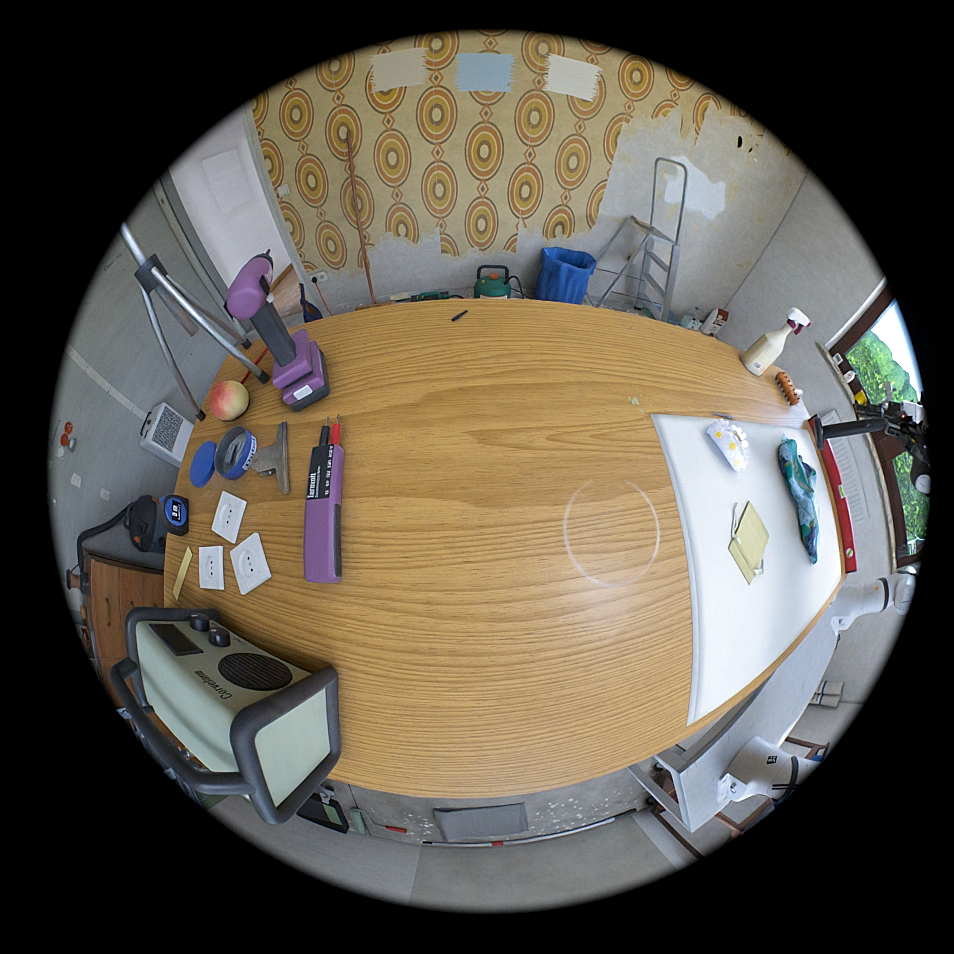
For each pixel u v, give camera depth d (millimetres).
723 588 271
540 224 1193
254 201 926
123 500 474
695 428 374
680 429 369
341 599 258
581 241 1290
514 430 350
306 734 133
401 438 339
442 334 417
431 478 320
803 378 907
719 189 548
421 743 194
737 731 184
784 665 226
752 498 329
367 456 327
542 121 491
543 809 507
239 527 275
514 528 302
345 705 205
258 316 208
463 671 238
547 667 242
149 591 455
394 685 224
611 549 296
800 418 449
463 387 373
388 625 253
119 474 449
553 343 421
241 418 344
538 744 199
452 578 278
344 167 634
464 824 443
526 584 279
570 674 238
